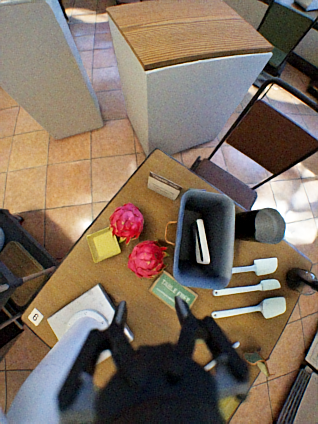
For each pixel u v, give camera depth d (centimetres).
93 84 141.9
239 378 7.5
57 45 61.3
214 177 73.3
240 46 54.1
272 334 36.4
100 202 115.0
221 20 58.8
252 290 38.1
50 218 110.2
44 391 15.3
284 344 96.7
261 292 38.9
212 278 28.6
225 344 9.9
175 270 26.7
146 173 45.2
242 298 38.4
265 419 84.1
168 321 36.5
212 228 35.0
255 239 30.5
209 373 7.9
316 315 102.1
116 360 9.9
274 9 69.5
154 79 53.2
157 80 54.1
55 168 119.4
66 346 23.2
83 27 167.5
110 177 119.8
